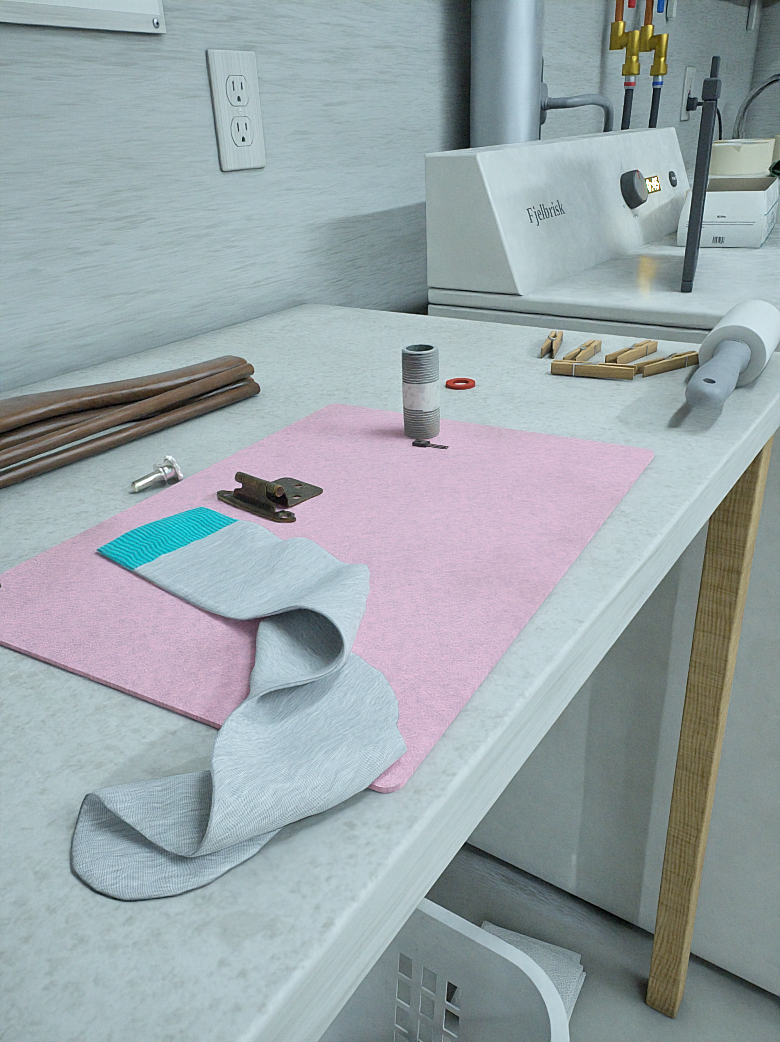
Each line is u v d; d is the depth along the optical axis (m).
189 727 0.330
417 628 0.382
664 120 2.002
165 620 0.396
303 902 0.255
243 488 0.509
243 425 0.653
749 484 0.801
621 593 0.419
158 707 0.342
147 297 0.872
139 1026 0.223
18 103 0.721
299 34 0.971
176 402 0.654
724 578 0.851
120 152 0.811
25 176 0.739
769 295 0.908
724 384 0.595
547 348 0.806
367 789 0.296
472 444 0.590
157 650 0.374
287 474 0.553
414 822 0.281
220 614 0.394
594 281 1.023
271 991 0.230
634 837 1.182
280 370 0.792
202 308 0.936
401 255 1.231
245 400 0.711
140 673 0.359
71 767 0.312
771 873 1.075
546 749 1.213
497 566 0.431
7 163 0.723
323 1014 0.250
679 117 2.082
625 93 1.635
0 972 0.239
